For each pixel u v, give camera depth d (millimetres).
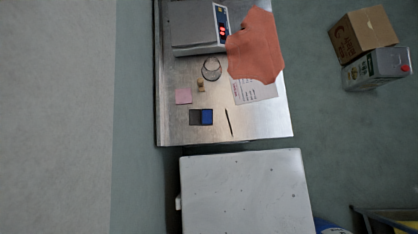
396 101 1651
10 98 208
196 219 686
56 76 269
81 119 314
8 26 215
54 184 253
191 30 754
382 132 1597
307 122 1622
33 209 224
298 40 1788
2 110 200
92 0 378
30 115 227
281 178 712
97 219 338
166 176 887
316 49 1766
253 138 755
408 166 1539
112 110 420
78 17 330
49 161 247
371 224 1319
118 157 431
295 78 1708
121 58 488
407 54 1378
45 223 238
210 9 774
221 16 819
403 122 1612
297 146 1581
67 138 280
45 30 260
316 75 1712
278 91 795
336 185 1512
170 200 930
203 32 751
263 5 885
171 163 1028
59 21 286
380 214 1332
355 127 1608
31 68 234
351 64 1598
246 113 777
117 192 414
